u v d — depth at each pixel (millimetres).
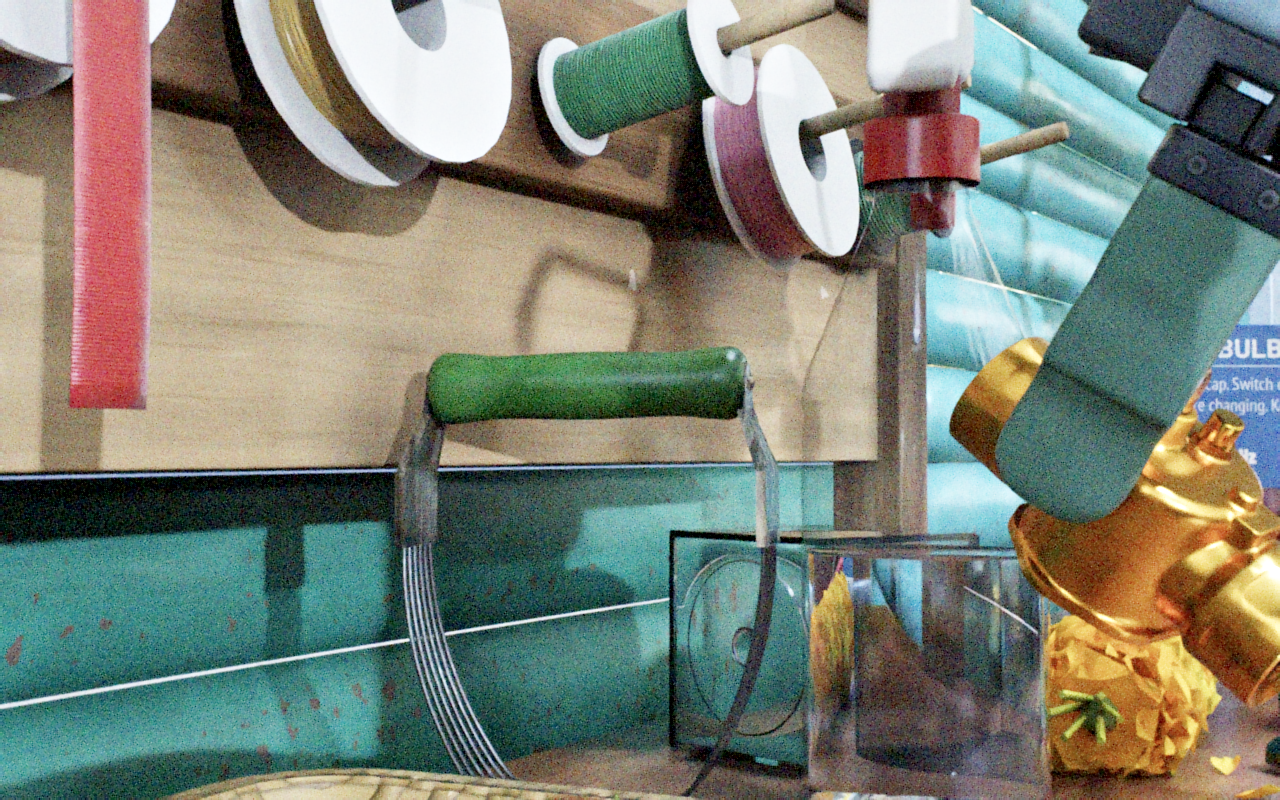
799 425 772
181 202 446
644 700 965
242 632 692
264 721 702
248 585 691
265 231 472
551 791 396
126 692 655
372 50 422
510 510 856
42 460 407
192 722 669
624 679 944
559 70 552
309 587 723
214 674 696
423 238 534
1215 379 987
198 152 451
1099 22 389
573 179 579
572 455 606
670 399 483
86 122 319
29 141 405
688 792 469
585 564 913
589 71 546
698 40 523
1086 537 397
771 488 482
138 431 432
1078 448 381
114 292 324
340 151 440
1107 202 1819
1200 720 584
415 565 501
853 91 831
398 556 773
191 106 450
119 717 643
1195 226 364
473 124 454
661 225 665
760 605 471
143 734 647
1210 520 386
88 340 319
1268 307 2427
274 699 709
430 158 436
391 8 433
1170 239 366
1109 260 371
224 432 457
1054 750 598
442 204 542
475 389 493
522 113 553
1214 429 401
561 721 890
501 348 569
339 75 427
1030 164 1593
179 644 663
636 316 647
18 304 402
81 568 620
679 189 644
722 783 567
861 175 758
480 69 463
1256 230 360
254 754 694
